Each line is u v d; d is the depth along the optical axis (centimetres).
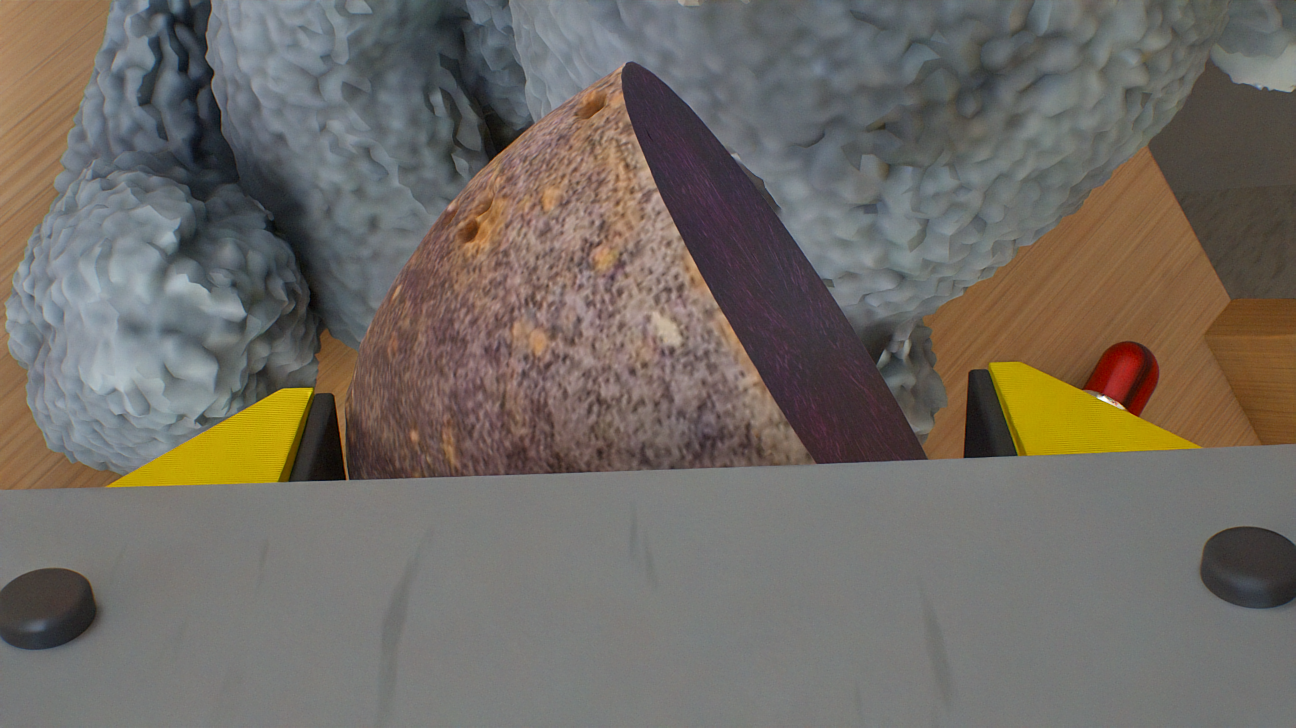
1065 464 11.1
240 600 10.2
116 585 10.4
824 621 9.9
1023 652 9.5
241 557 10.6
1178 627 9.7
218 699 9.4
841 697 9.3
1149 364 42.6
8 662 9.7
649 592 10.2
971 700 9.2
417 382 15.3
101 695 9.5
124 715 9.3
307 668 9.7
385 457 15.8
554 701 9.4
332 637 9.9
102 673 9.7
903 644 9.7
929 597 10.0
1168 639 9.6
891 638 9.7
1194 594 9.9
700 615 10.0
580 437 14.1
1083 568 10.2
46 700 9.5
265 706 9.4
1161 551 10.3
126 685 9.6
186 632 10.0
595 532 10.7
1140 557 10.2
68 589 10.0
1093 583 10.0
